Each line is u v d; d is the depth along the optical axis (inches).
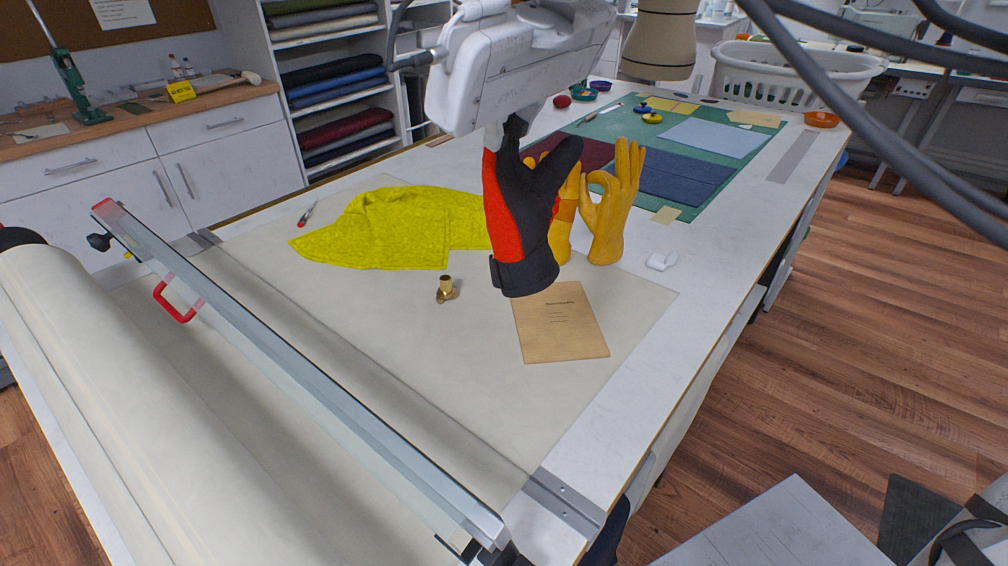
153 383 23.03
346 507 23.61
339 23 96.27
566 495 24.01
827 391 74.16
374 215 43.21
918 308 89.27
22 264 30.60
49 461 66.28
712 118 67.24
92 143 71.41
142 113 74.83
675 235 43.21
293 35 90.39
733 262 39.77
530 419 27.59
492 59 13.10
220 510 17.70
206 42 93.42
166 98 81.25
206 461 19.50
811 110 70.95
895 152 7.08
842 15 117.65
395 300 36.31
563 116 69.05
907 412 70.87
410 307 35.64
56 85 79.32
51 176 69.26
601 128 64.68
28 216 69.03
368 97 120.39
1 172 65.07
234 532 17.05
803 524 29.70
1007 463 64.17
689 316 34.53
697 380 35.60
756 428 69.02
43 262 30.96
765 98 73.47
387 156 58.25
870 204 120.97
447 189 50.65
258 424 27.56
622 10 142.71
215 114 82.85
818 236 109.42
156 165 78.97
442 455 25.82
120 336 25.85
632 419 27.57
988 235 6.80
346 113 115.20
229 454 20.37
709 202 47.81
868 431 68.38
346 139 108.41
